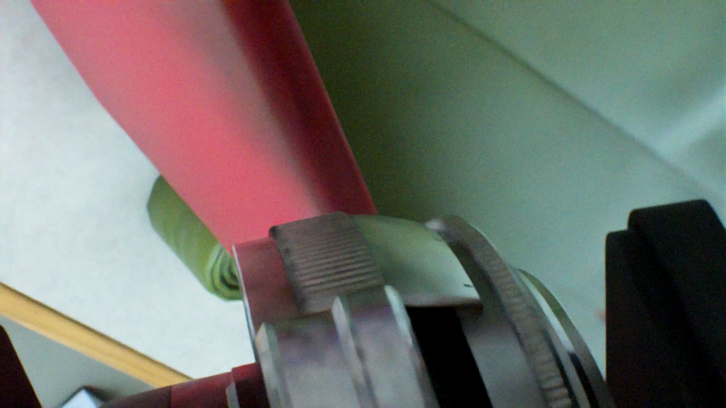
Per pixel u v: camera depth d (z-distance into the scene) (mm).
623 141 334
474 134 355
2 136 411
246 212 204
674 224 64
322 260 71
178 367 568
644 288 61
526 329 67
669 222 64
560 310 76
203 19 106
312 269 70
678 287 59
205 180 235
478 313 69
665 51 355
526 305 68
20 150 420
